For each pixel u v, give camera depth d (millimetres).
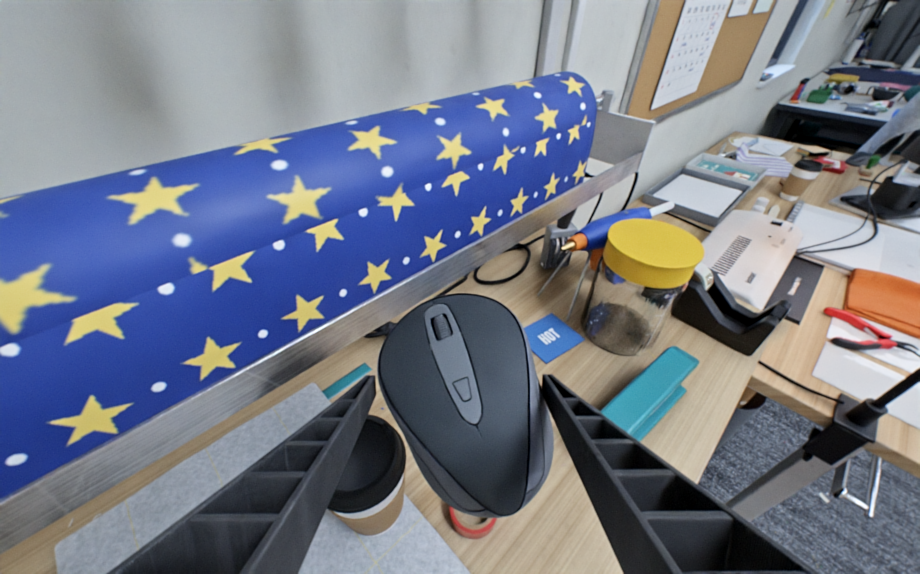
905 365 619
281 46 298
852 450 537
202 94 278
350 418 118
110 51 235
